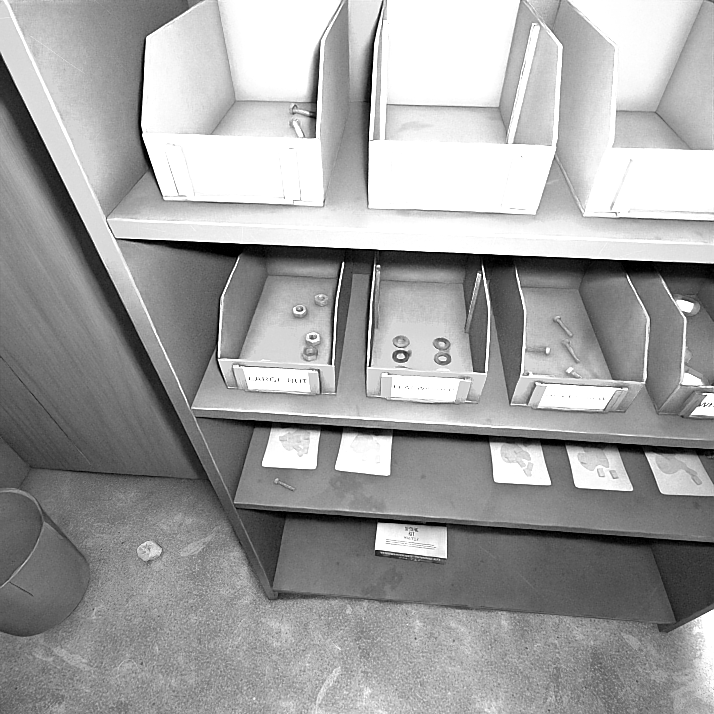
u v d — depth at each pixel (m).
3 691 0.955
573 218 0.354
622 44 0.452
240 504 0.707
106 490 1.260
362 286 0.681
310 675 0.973
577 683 0.964
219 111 0.470
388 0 0.441
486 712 0.931
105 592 1.084
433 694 0.951
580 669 0.981
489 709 0.934
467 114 0.489
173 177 0.357
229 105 0.497
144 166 0.406
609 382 0.489
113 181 0.362
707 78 0.411
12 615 0.914
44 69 0.286
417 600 0.999
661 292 0.528
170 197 0.370
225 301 0.518
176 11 0.447
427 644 1.012
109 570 1.118
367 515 0.702
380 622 1.041
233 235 0.356
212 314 0.582
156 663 0.988
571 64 0.396
